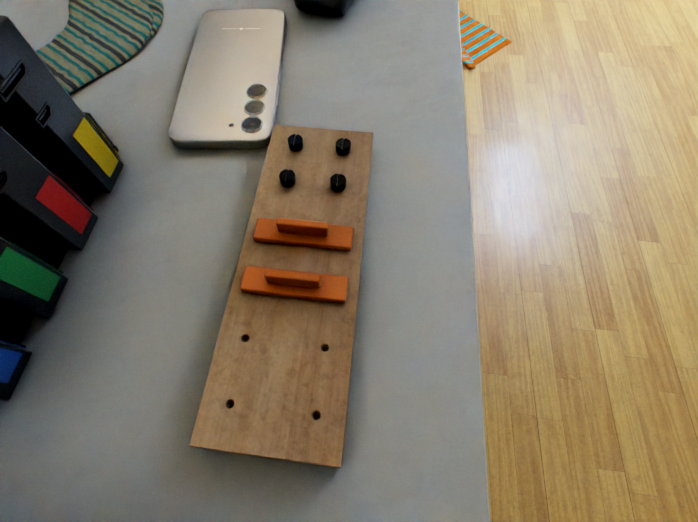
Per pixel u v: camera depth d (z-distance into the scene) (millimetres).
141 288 217
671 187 1277
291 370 179
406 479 171
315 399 173
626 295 1099
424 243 228
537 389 983
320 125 276
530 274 1135
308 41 322
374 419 183
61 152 209
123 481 173
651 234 1193
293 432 167
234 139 259
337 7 323
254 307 194
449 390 189
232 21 323
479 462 174
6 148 170
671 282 1116
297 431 167
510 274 1136
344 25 332
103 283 219
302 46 319
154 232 235
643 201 1252
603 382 988
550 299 1097
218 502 168
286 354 183
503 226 1216
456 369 193
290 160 240
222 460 176
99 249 230
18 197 178
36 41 329
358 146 245
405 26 330
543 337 1046
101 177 233
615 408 958
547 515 856
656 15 1730
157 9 343
